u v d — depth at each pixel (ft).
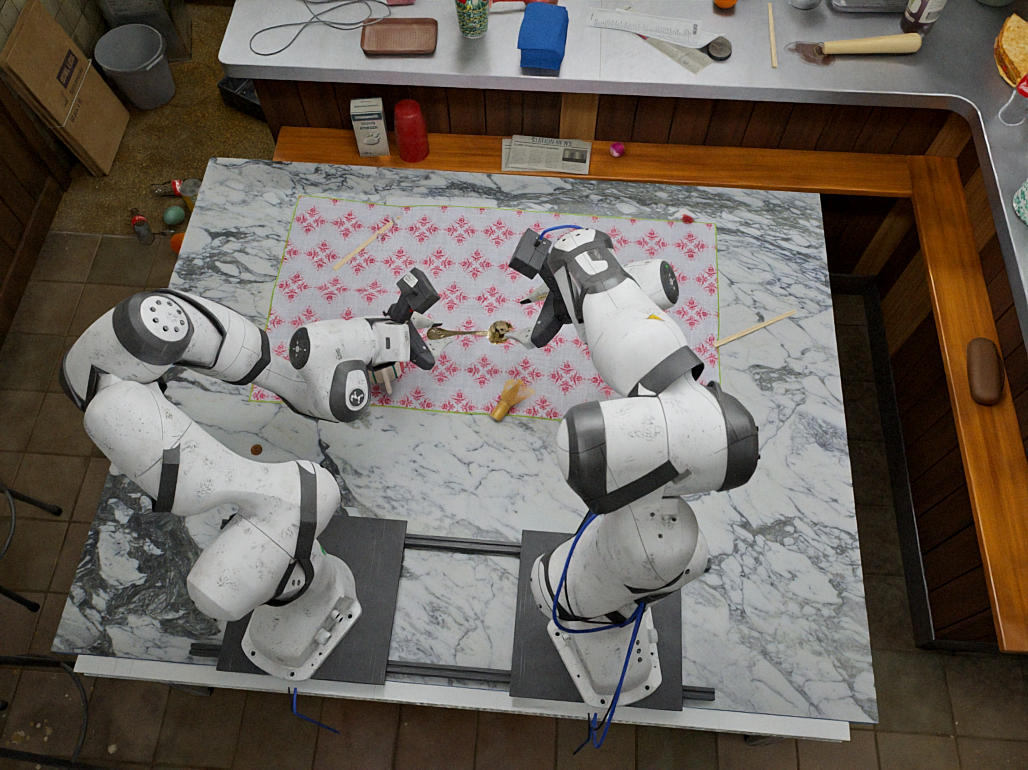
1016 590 5.287
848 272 8.472
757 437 2.885
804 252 6.110
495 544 5.055
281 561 3.809
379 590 4.909
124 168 9.681
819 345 5.749
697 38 6.099
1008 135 5.653
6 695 7.029
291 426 5.496
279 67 6.017
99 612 4.948
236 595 3.699
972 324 6.191
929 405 7.171
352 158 6.976
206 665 4.815
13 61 8.256
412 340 5.021
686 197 6.353
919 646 7.104
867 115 6.608
